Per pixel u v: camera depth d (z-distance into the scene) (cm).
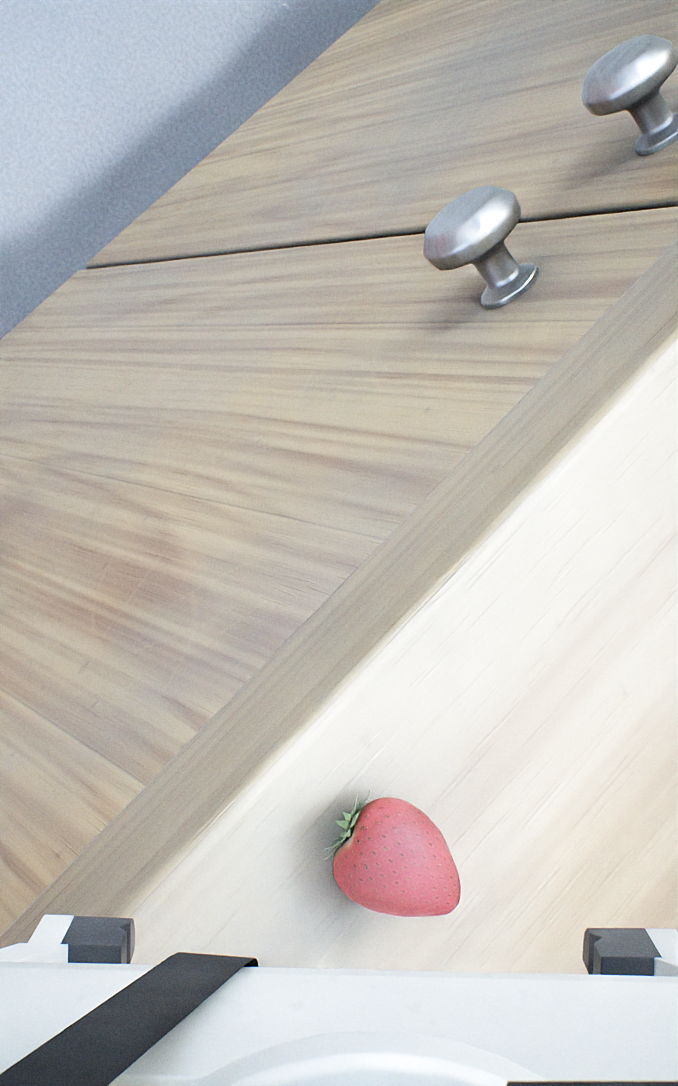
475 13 88.8
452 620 36.0
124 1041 16.6
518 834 37.5
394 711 35.6
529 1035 19.1
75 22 109.7
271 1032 19.1
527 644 37.0
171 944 33.6
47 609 57.5
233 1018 19.5
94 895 34.5
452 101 77.3
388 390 53.7
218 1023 19.3
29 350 91.8
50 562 61.2
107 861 35.3
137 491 61.4
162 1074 17.9
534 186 60.6
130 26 111.6
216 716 37.5
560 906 38.3
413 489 46.6
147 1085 17.8
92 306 90.7
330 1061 15.1
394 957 36.3
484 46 81.8
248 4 115.5
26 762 48.4
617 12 71.9
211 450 59.9
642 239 50.5
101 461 67.2
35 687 52.5
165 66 113.1
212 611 48.6
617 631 38.2
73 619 55.2
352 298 63.5
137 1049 16.3
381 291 62.0
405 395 52.5
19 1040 18.7
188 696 45.2
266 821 34.3
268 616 46.0
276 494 52.7
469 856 36.9
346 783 35.2
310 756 34.7
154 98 112.9
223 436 60.3
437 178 69.1
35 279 110.4
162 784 36.5
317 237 73.5
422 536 38.2
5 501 71.3
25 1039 18.7
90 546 59.8
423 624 35.7
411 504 46.0
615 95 54.1
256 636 45.5
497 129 69.2
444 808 36.5
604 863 38.8
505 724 37.0
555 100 67.4
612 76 54.1
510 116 69.5
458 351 52.6
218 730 36.9
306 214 77.7
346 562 45.6
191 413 64.8
